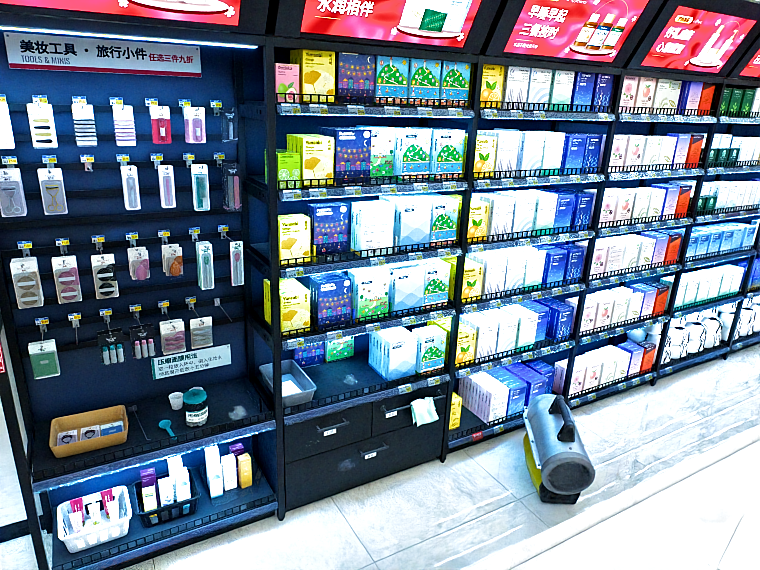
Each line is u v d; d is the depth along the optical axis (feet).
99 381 7.260
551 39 7.493
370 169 7.283
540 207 8.701
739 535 3.687
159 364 7.589
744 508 4.970
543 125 9.829
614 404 11.311
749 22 9.067
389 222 7.341
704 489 5.202
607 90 8.651
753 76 10.356
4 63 5.745
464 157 7.898
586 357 11.112
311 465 7.858
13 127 5.952
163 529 7.151
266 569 7.078
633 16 7.827
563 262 9.414
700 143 10.345
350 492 8.513
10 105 5.827
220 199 7.327
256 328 7.660
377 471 8.571
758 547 3.593
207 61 6.725
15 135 5.930
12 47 5.726
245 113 6.791
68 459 6.342
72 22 4.879
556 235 8.973
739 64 9.830
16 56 5.766
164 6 5.129
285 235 6.648
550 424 8.577
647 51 8.499
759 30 9.321
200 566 7.083
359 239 7.265
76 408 7.217
